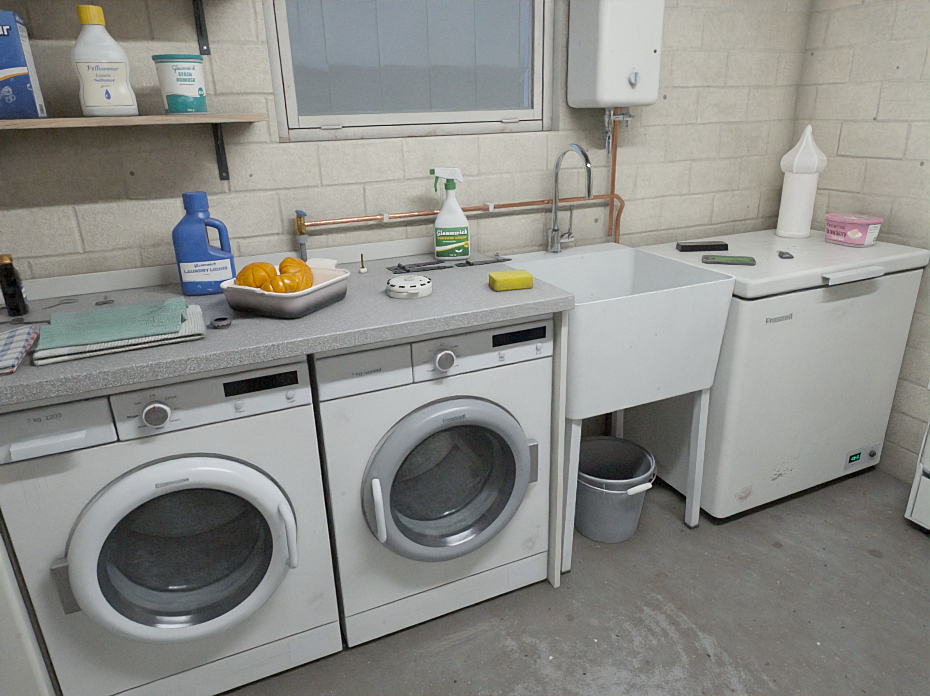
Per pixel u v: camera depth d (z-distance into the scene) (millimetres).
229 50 1619
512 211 2093
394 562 1615
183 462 1286
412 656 1631
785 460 2113
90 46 1364
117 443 1246
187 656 1454
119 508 1239
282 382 1341
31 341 1270
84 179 1577
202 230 1545
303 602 1539
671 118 2238
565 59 2004
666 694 1507
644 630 1692
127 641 1382
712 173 2390
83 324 1228
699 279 1913
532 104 2070
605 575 1894
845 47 2248
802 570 1892
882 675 1541
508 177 2049
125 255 1666
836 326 2005
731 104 2327
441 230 1860
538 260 2050
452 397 1543
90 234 1618
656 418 2268
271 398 1342
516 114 2047
